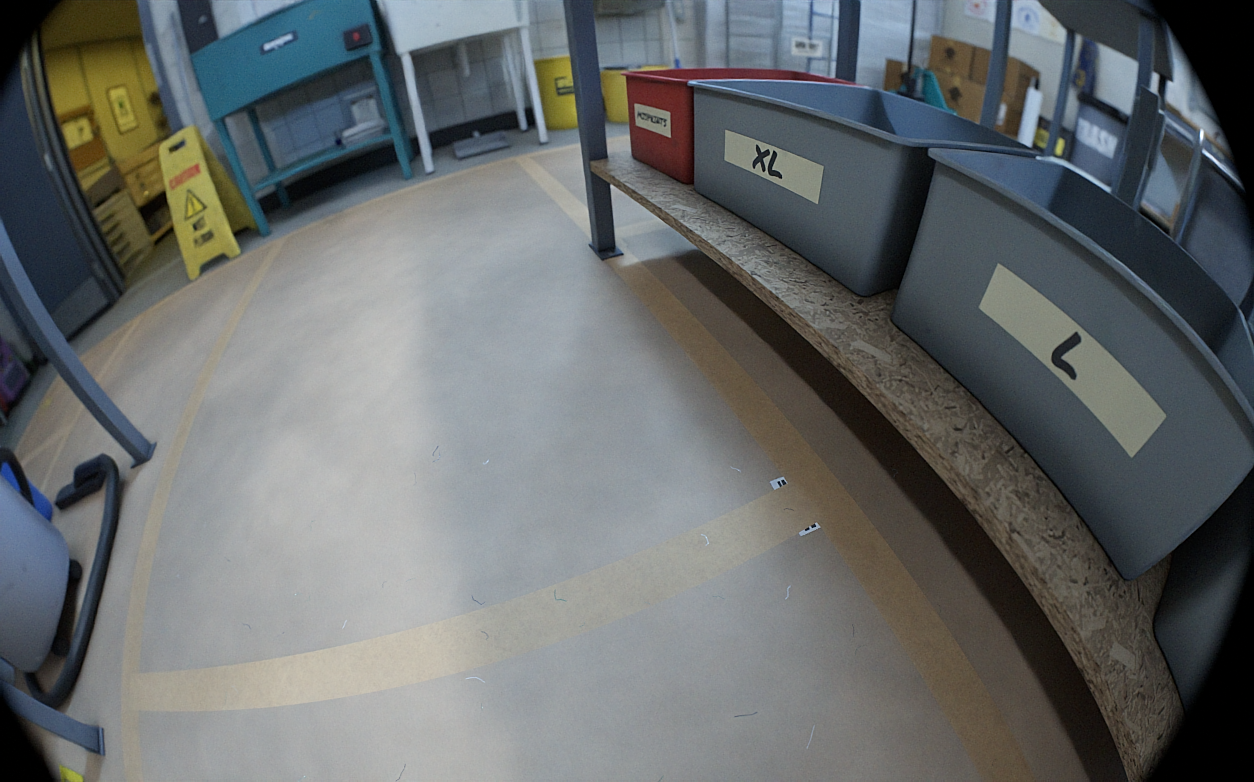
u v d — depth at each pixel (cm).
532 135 182.1
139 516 46.9
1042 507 18.9
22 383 102.1
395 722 30.2
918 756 22.5
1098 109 106.4
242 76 95.8
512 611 38.4
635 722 30.2
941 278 26.3
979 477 21.7
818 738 26.5
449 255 94.3
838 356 31.9
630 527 44.1
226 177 128.5
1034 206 16.1
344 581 41.0
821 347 33.7
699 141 50.2
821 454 47.7
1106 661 10.1
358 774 25.9
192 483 52.0
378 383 64.5
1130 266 24.7
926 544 37.2
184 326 96.3
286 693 30.9
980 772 18.7
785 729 27.8
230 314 94.0
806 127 33.2
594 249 87.0
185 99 113.7
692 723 29.5
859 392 53.7
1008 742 19.6
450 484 49.9
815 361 58.8
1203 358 6.9
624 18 176.1
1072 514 17.7
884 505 41.6
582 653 35.1
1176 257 17.0
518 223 102.6
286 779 24.0
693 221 49.6
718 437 51.3
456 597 39.7
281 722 28.5
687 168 57.0
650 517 44.7
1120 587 12.7
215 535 45.0
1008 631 27.7
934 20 203.2
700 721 29.6
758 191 44.0
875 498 42.4
